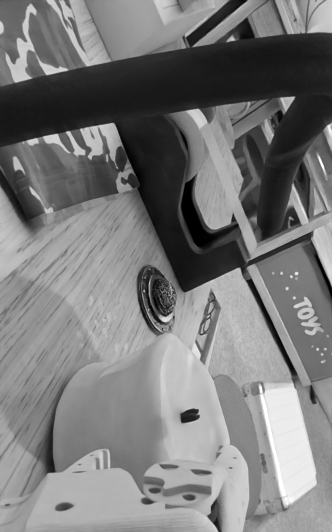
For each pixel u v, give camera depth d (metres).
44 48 0.316
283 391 2.067
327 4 1.483
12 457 0.216
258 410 1.846
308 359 2.724
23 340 0.240
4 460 0.212
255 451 1.339
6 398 0.222
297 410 2.149
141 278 0.346
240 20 1.965
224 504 0.129
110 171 0.352
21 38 0.298
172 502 0.109
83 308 0.286
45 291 0.263
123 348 0.308
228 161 0.617
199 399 0.241
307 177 2.588
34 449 0.227
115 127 0.370
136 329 0.327
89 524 0.100
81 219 0.310
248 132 2.711
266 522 1.996
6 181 0.262
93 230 0.317
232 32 2.037
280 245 2.354
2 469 0.210
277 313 2.645
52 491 0.114
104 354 0.290
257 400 1.854
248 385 1.890
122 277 0.331
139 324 0.332
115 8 0.392
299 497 1.872
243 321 2.432
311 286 2.509
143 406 0.201
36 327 0.250
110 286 0.315
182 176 0.365
